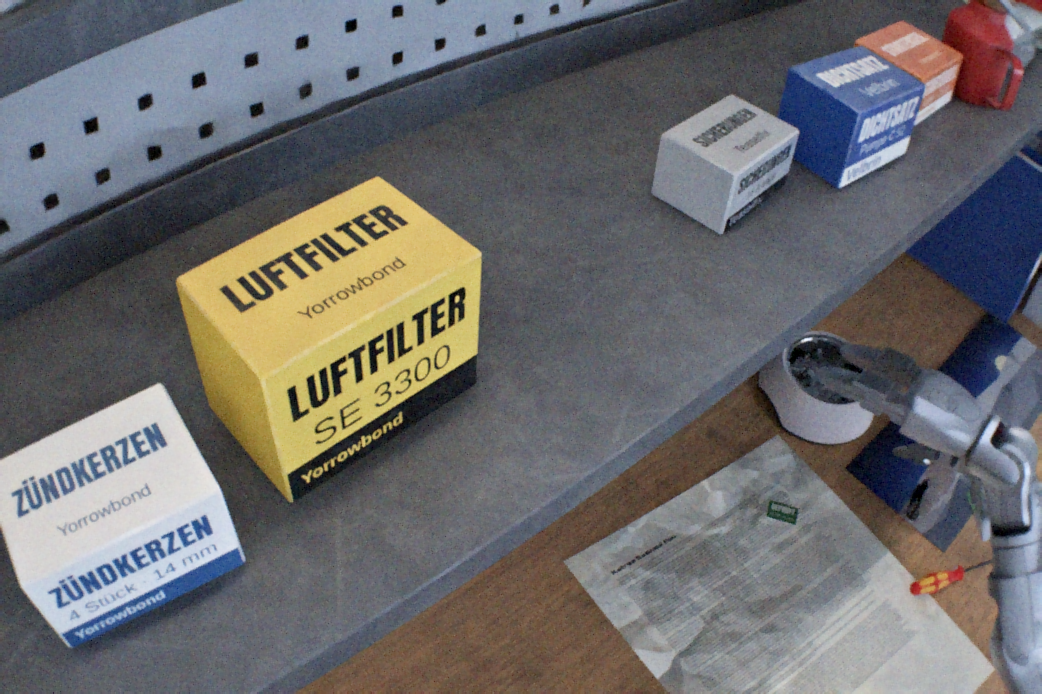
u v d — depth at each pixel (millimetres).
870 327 1435
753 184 568
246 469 423
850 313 1456
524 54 662
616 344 497
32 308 490
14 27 387
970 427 717
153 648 349
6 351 464
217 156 553
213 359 394
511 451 441
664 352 495
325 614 371
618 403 467
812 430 1240
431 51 625
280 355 355
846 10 890
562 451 443
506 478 430
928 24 903
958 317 1471
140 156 509
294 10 524
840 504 1173
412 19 594
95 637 348
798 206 604
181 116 514
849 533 1139
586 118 664
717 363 491
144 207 512
